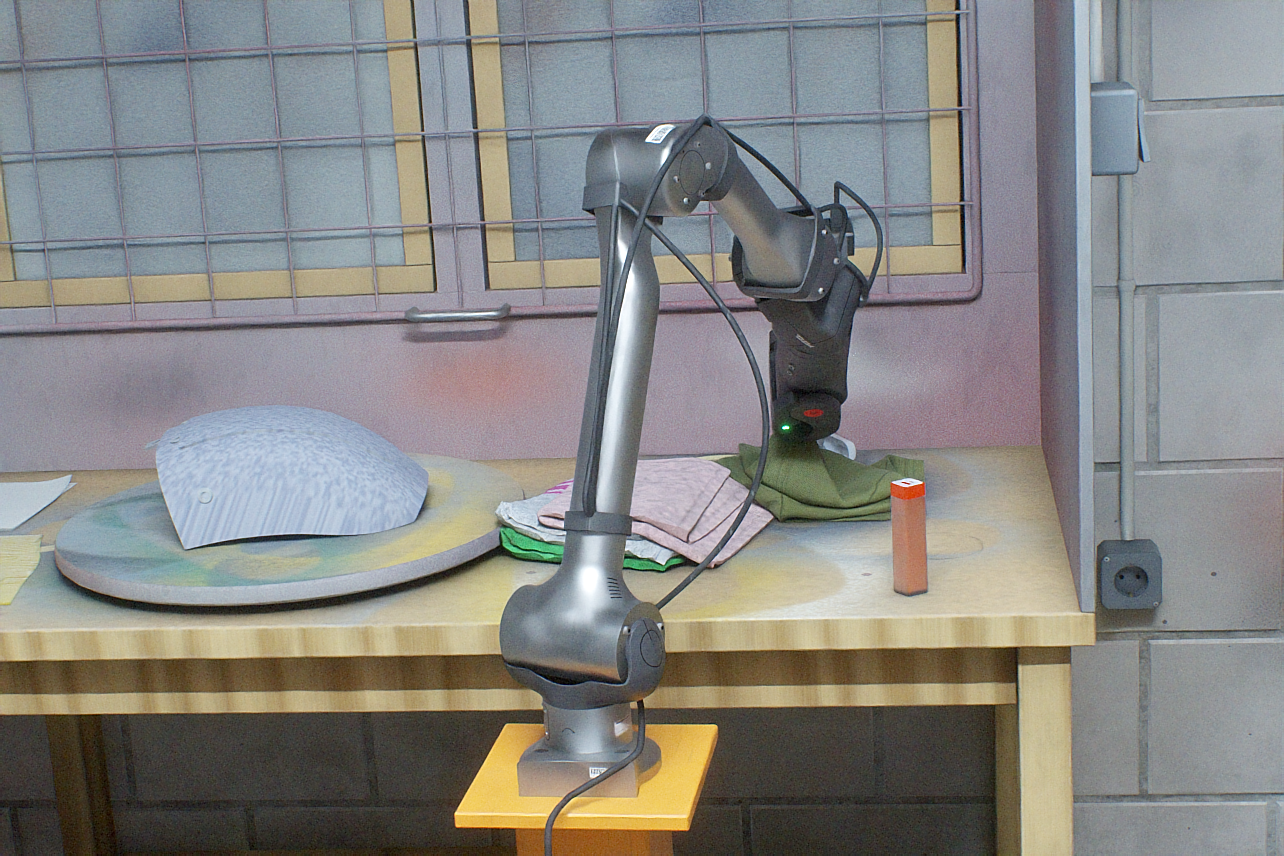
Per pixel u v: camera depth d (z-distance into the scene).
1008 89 2.185
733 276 1.798
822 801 2.675
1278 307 2.455
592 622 1.554
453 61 2.244
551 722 1.588
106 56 2.274
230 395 2.364
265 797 2.758
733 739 2.663
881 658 1.842
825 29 2.198
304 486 1.980
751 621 1.796
